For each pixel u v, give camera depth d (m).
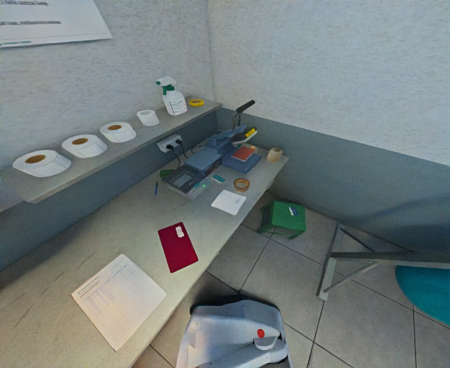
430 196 0.927
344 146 0.927
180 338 1.056
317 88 0.746
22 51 0.388
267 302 1.197
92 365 0.474
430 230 1.152
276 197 1.872
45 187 0.433
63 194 0.660
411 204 1.041
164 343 1.039
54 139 0.533
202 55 0.813
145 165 0.939
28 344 0.500
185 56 0.741
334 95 0.736
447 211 0.955
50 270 0.640
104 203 0.858
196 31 0.713
